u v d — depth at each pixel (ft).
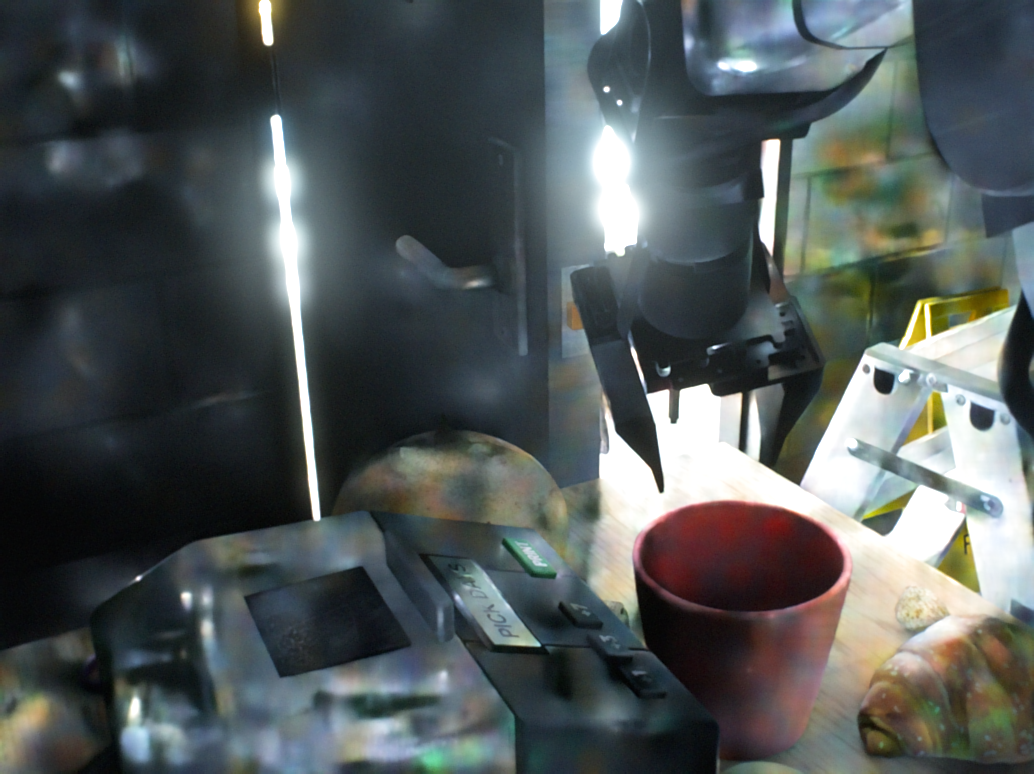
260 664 1.373
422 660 1.398
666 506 2.626
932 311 6.985
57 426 5.256
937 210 7.929
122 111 4.963
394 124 3.665
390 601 1.515
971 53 0.786
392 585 1.552
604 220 2.885
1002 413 4.277
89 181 4.985
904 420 4.638
